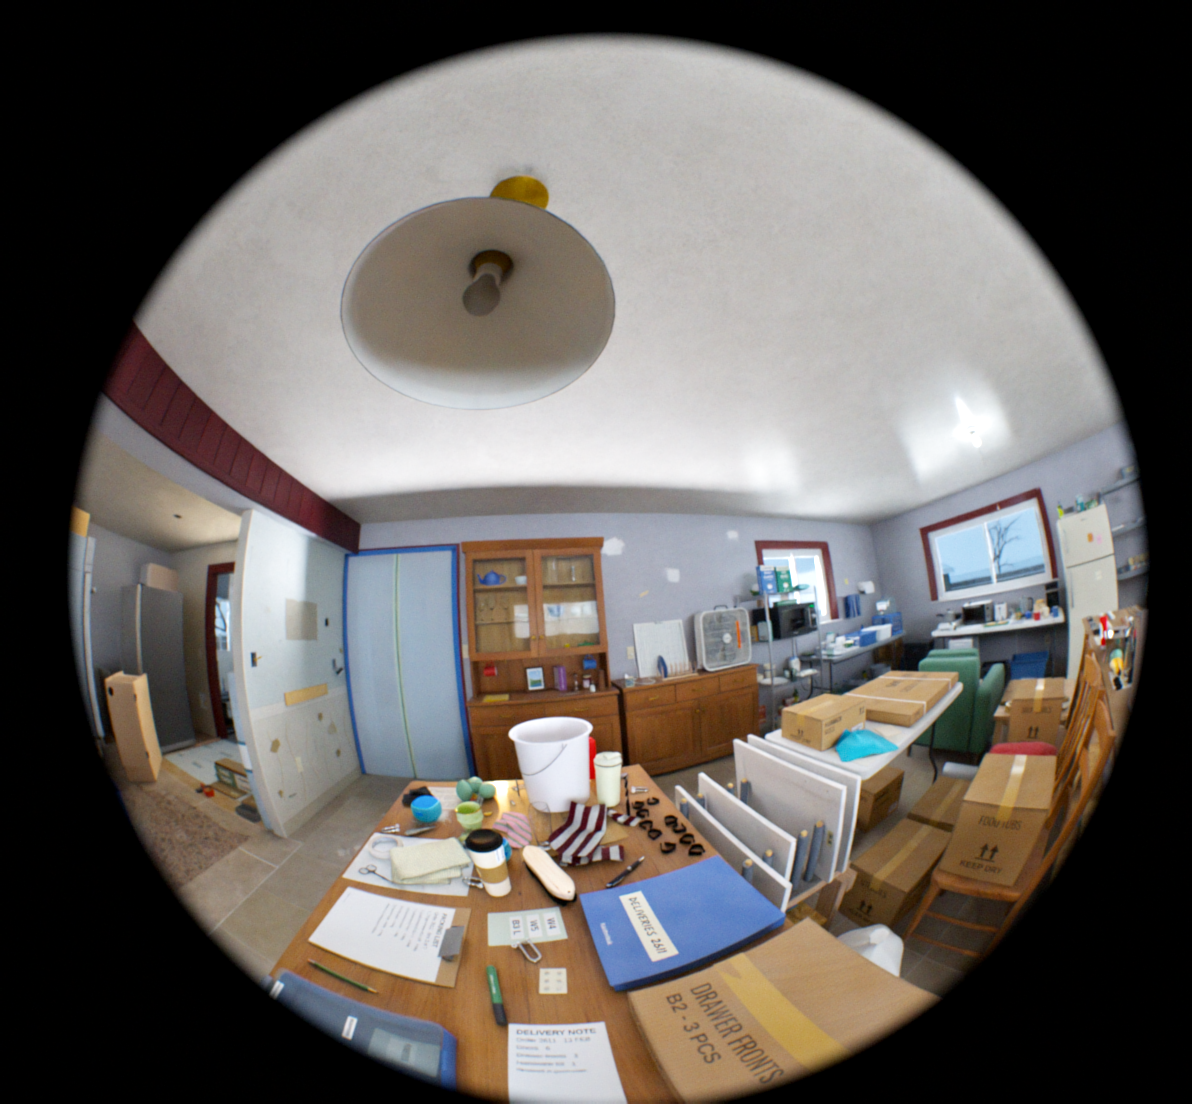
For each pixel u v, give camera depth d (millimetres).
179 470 502
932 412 1191
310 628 1786
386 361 359
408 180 253
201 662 1603
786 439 1782
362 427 1241
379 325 301
